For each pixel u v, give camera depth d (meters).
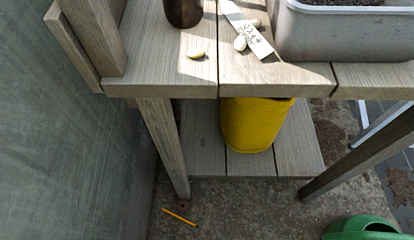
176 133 0.524
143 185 0.849
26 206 0.374
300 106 0.994
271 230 0.916
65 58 0.472
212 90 0.292
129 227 0.700
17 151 0.355
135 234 0.759
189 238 0.900
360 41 0.266
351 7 0.226
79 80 0.524
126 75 0.290
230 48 0.317
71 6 0.207
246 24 0.328
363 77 0.290
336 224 0.848
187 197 0.932
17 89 0.354
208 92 0.295
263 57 0.296
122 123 0.791
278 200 0.977
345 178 0.696
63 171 0.469
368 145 0.562
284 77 0.289
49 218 0.429
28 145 0.377
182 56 0.309
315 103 1.246
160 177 1.028
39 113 0.401
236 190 0.999
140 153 0.807
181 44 0.321
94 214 0.600
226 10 0.355
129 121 0.861
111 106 0.699
